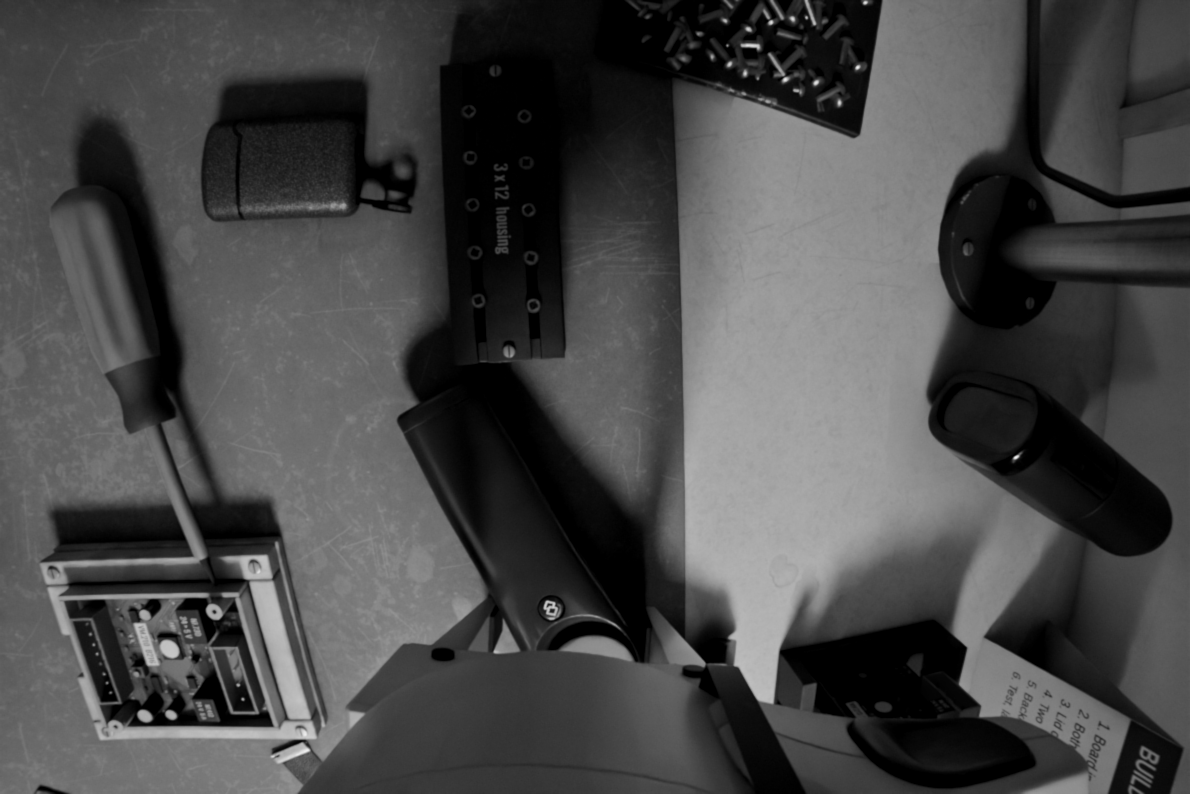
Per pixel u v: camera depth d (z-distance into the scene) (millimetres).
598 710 74
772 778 58
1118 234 195
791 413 280
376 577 265
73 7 197
